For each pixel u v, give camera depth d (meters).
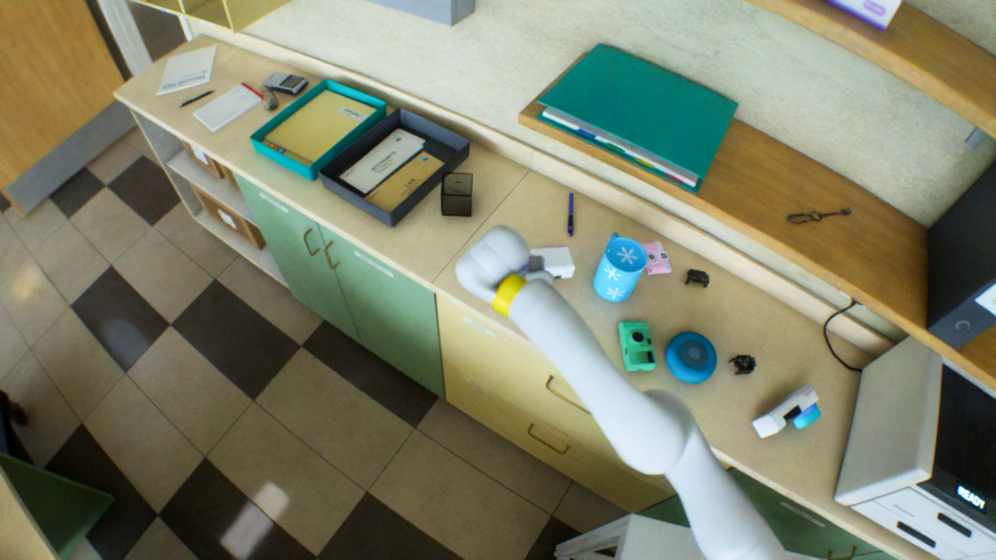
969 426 0.772
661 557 0.849
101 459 1.692
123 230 2.327
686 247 1.238
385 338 1.694
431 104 1.395
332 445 1.815
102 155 2.648
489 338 1.210
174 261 2.231
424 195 1.277
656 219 1.232
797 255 0.739
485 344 1.249
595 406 0.597
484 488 1.760
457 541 1.652
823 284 1.067
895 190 0.799
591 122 0.812
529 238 1.232
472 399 1.639
